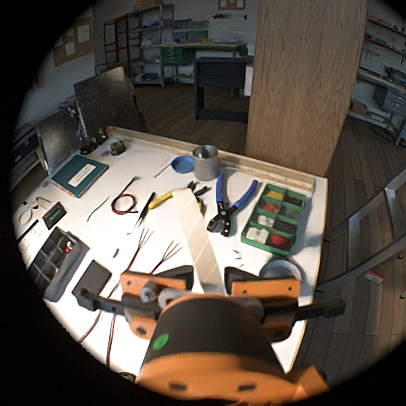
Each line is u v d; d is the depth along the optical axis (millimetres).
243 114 2394
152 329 77
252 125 618
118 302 93
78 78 2029
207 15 2766
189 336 52
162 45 2881
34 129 1296
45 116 1706
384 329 741
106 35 3442
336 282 890
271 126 598
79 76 2030
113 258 354
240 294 111
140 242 395
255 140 648
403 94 1983
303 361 682
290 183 553
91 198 469
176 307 75
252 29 2762
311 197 531
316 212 492
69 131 1534
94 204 456
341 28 347
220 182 530
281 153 644
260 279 120
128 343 227
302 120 551
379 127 2857
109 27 3268
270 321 95
